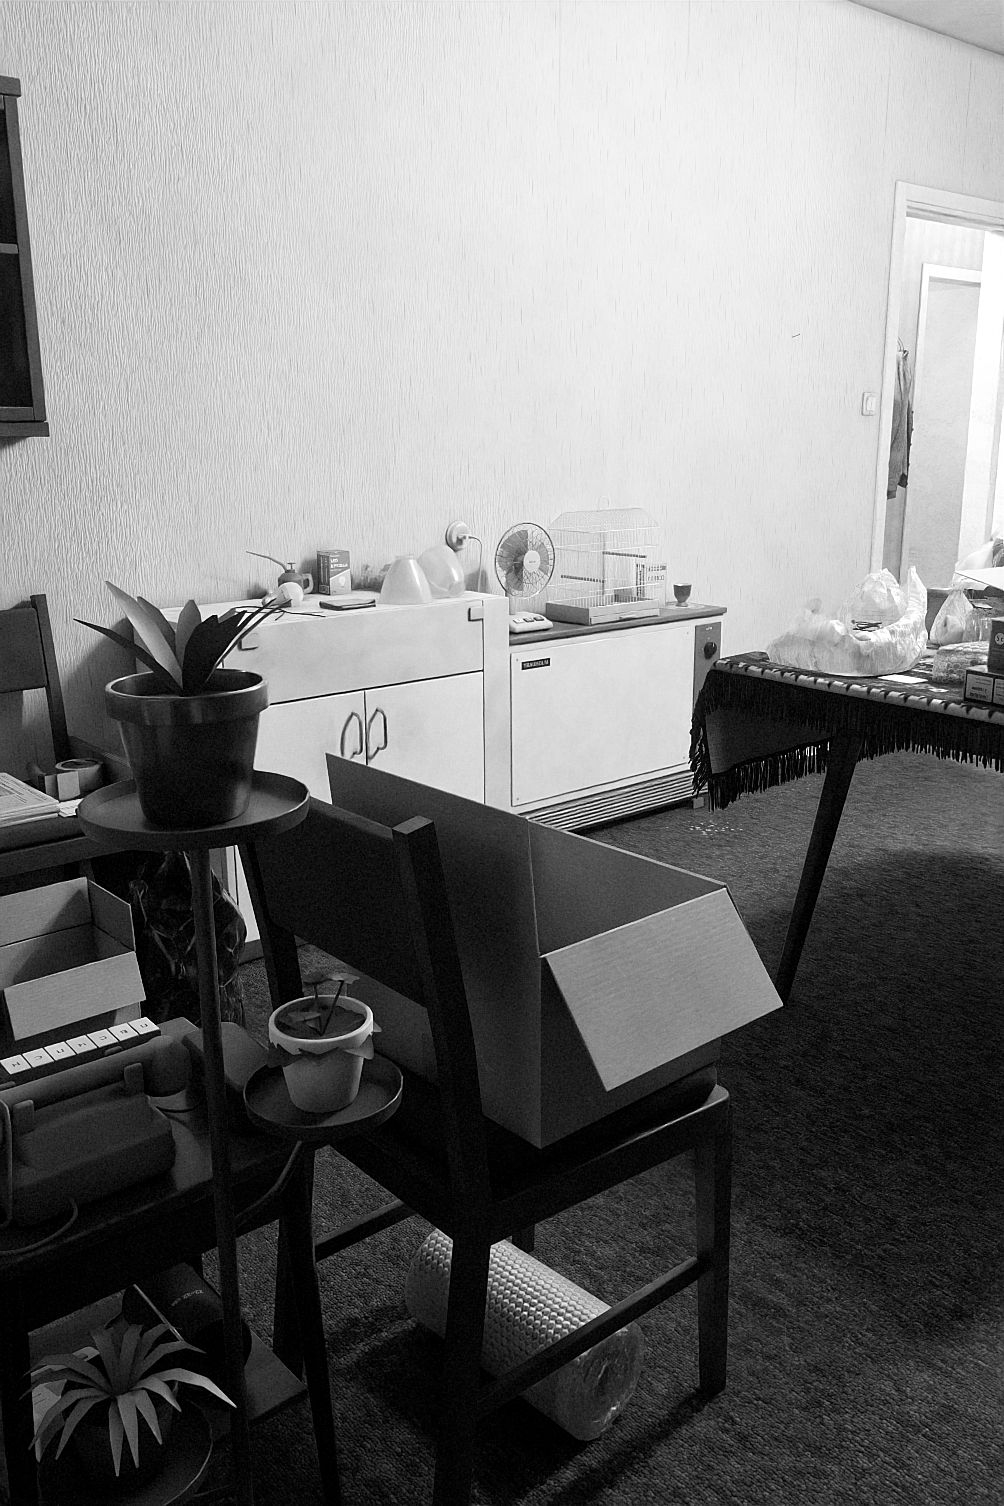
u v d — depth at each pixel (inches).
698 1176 61.36
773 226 165.76
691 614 155.05
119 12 107.34
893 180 180.41
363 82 123.39
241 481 122.87
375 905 49.16
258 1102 44.32
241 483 122.91
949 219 192.89
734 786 105.18
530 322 142.42
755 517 174.45
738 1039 101.30
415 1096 57.06
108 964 93.15
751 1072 96.10
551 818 146.25
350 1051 42.50
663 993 53.10
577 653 143.89
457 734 125.16
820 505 183.49
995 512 213.18
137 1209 45.52
